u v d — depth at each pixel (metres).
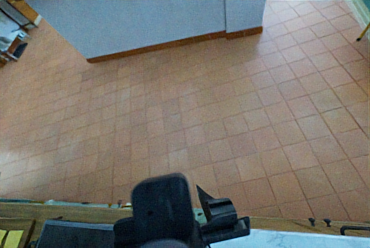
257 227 0.683
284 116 1.450
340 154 1.227
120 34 2.065
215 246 0.486
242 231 0.184
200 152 1.503
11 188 1.883
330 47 1.622
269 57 1.753
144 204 0.126
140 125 1.801
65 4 1.754
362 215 1.058
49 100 2.403
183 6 1.740
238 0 1.619
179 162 1.513
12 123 2.392
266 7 2.086
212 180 1.375
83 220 0.580
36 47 3.231
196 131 1.602
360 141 1.230
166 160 1.553
